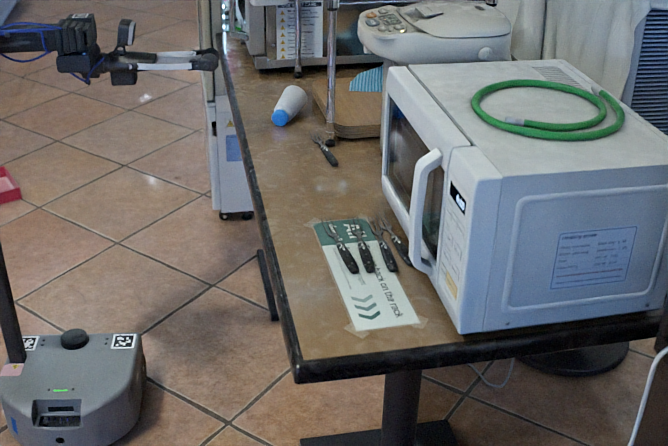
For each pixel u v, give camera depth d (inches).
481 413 81.40
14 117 149.87
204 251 108.39
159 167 130.89
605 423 79.88
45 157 134.13
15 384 74.76
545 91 52.22
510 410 81.77
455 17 58.78
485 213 42.00
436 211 48.40
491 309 45.31
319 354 45.24
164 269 104.39
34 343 80.36
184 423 79.71
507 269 44.09
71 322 93.99
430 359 45.74
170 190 123.85
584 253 44.62
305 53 85.56
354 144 70.38
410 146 54.51
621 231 44.37
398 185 56.59
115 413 74.58
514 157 43.09
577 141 45.15
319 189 62.85
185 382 85.17
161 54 67.52
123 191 123.43
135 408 77.68
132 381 76.46
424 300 49.94
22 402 72.62
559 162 42.64
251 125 73.89
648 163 42.75
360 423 80.12
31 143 139.20
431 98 50.74
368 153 68.78
